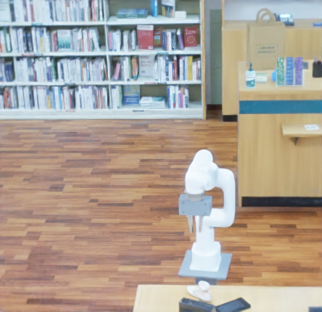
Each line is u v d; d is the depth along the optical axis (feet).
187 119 24.483
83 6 23.449
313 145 17.892
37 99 24.727
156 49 23.999
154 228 17.895
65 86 24.567
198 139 22.886
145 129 23.800
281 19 23.205
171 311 10.260
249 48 18.528
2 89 24.686
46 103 24.730
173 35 23.568
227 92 23.591
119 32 23.827
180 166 21.111
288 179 18.273
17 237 17.742
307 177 18.216
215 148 22.202
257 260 16.429
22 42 24.017
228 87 23.527
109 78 24.175
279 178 18.281
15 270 16.415
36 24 23.697
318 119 17.638
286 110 17.591
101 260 16.656
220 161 21.329
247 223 17.962
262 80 17.824
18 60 24.261
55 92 24.574
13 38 24.001
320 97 17.432
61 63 24.181
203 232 11.488
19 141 23.237
